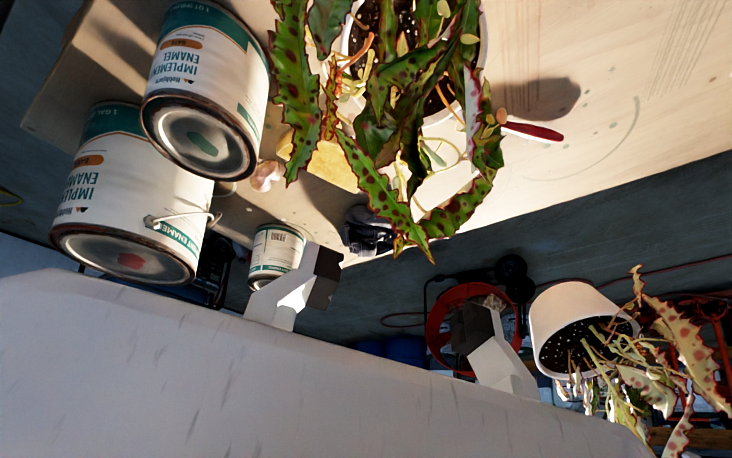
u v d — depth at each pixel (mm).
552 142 455
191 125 329
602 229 1879
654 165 511
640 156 495
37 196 1785
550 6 329
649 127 450
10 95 1251
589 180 542
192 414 66
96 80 417
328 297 121
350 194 595
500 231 1934
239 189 591
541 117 438
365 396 85
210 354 74
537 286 2604
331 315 3471
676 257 2147
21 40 1074
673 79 393
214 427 67
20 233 2147
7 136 1427
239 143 344
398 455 81
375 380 88
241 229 711
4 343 60
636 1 327
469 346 142
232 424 68
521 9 332
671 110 428
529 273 2423
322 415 78
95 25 362
